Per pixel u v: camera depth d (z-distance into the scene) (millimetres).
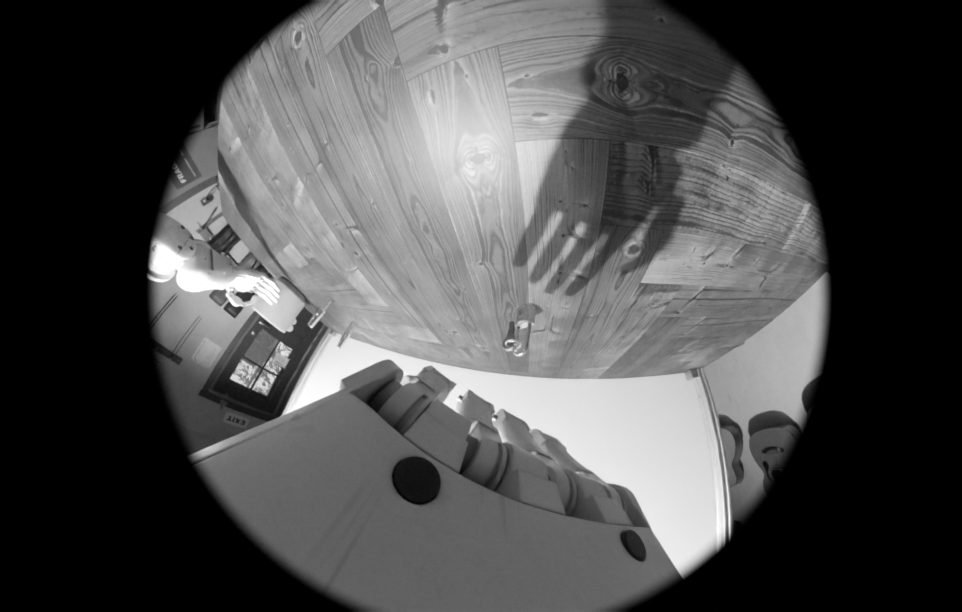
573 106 61
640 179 79
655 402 281
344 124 77
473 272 185
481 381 447
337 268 238
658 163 66
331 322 565
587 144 76
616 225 110
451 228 148
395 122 81
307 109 59
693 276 112
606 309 182
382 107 71
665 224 93
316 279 296
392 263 200
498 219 133
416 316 294
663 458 187
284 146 80
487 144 90
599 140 71
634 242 114
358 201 136
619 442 255
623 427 275
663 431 227
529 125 76
